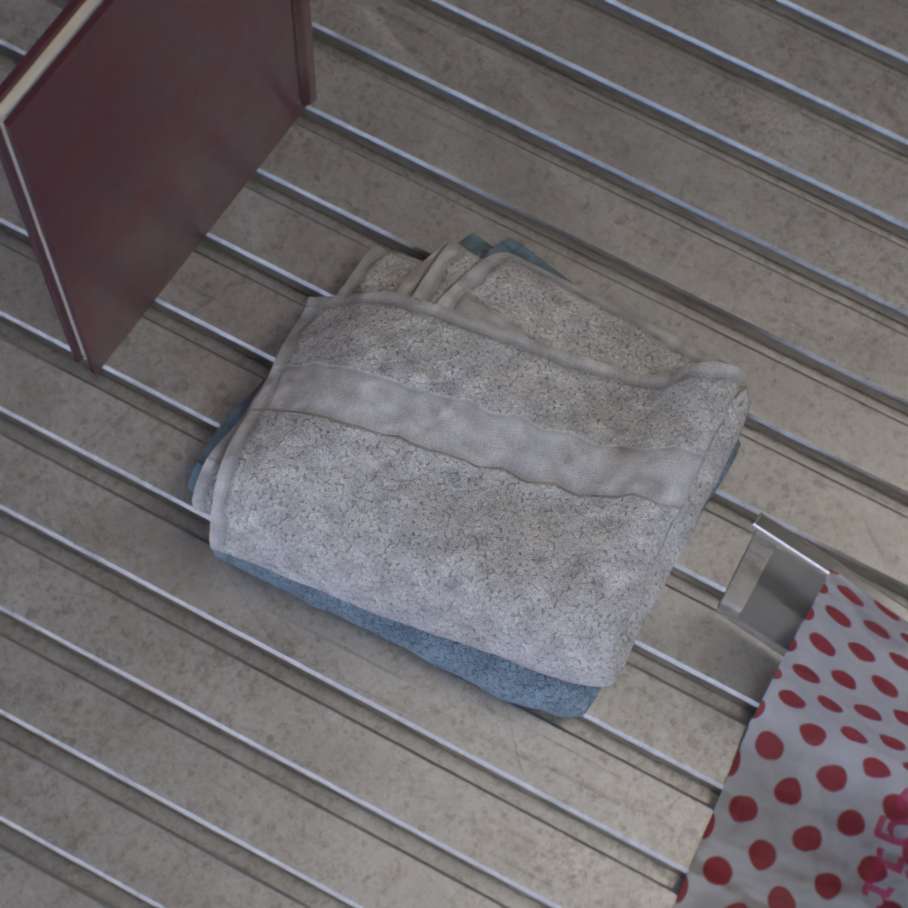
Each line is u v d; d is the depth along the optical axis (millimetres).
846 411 1003
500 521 920
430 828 945
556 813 959
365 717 971
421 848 954
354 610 954
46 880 937
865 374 1009
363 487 926
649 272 1023
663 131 1045
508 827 945
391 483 926
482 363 948
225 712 959
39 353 1021
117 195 905
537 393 945
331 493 926
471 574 911
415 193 1033
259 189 1046
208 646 968
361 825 957
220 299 1017
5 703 959
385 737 957
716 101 1049
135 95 863
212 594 975
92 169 867
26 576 976
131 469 992
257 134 1009
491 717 960
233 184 1019
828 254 1026
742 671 967
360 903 935
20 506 986
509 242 1015
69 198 864
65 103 811
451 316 959
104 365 1007
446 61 1054
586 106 1048
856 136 1058
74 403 1001
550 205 1032
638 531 912
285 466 930
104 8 796
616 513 916
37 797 947
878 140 1054
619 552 909
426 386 939
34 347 1021
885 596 839
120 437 996
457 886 938
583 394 950
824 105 1051
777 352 1024
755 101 1049
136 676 963
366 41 1057
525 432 934
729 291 1020
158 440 996
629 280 1034
